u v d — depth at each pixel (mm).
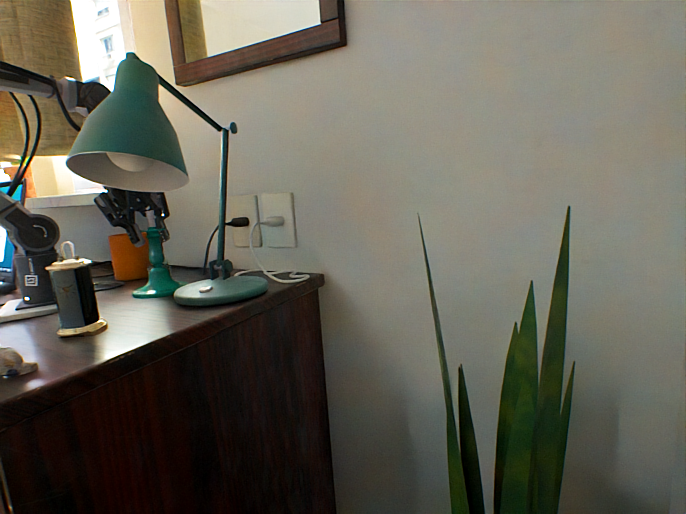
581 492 713
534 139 643
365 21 735
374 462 917
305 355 824
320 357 874
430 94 705
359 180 801
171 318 605
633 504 676
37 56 811
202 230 1036
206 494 608
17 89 664
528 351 568
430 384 813
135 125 460
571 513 728
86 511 457
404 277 795
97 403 464
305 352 824
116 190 734
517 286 698
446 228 737
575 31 591
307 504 848
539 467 509
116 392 483
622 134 588
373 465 920
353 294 858
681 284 589
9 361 428
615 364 649
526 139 648
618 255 619
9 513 400
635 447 659
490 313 729
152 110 486
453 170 711
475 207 706
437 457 837
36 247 672
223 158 747
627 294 623
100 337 541
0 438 385
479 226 709
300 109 833
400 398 852
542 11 606
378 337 849
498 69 648
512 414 591
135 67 498
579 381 680
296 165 864
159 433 535
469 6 650
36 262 682
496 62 647
